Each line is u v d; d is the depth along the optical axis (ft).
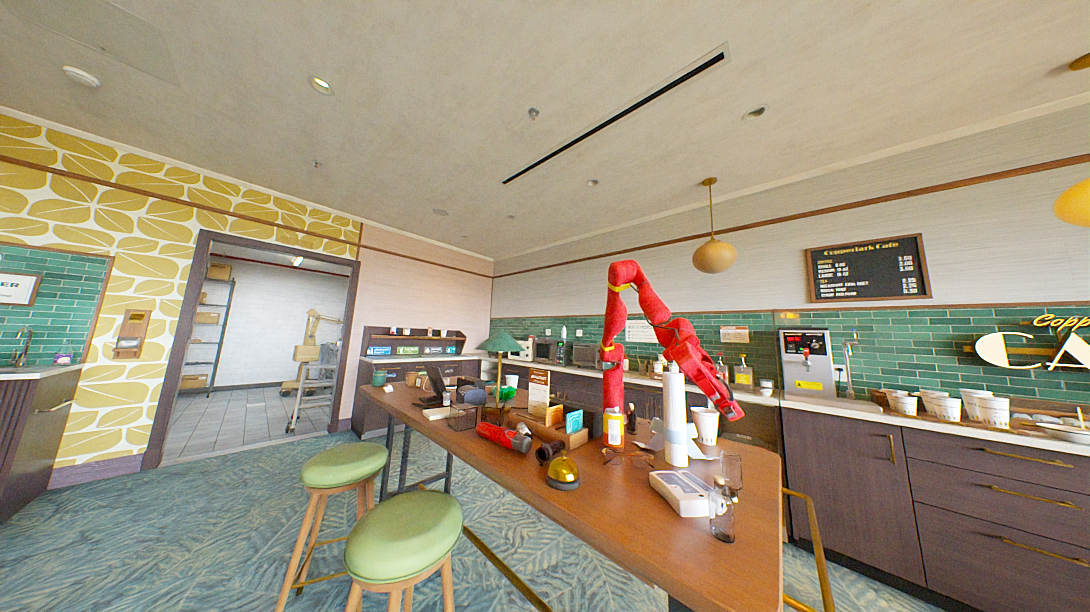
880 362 6.166
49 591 4.139
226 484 6.917
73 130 7.008
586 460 2.539
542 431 3.013
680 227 9.545
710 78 4.901
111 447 7.172
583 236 12.358
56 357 6.369
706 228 8.970
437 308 14.093
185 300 8.136
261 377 17.706
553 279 13.415
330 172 8.346
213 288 16.466
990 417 4.296
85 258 7.051
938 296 5.790
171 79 5.443
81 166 7.120
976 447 4.275
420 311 13.411
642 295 2.945
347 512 5.999
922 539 4.491
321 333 20.117
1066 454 3.837
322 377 18.744
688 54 4.513
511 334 15.020
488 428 2.909
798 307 7.211
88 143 7.214
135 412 7.450
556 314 12.980
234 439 9.618
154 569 4.521
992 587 4.068
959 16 3.927
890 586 4.783
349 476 3.732
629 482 2.184
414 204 10.169
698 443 3.109
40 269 6.634
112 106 6.221
